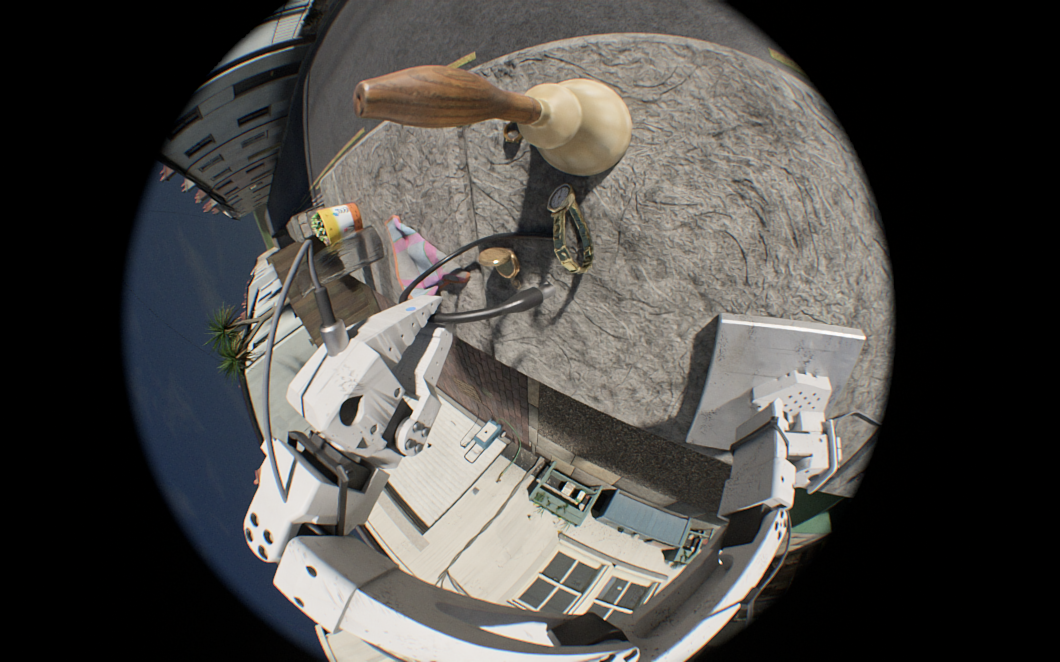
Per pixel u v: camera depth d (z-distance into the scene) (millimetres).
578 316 235
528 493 2866
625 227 158
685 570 52
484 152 193
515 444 3550
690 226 124
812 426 57
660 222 138
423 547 2165
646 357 204
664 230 139
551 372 313
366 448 81
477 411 3773
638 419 253
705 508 1463
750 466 77
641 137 110
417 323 118
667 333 177
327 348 75
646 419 244
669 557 1519
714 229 112
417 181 273
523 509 2670
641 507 2073
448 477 3379
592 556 1923
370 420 80
